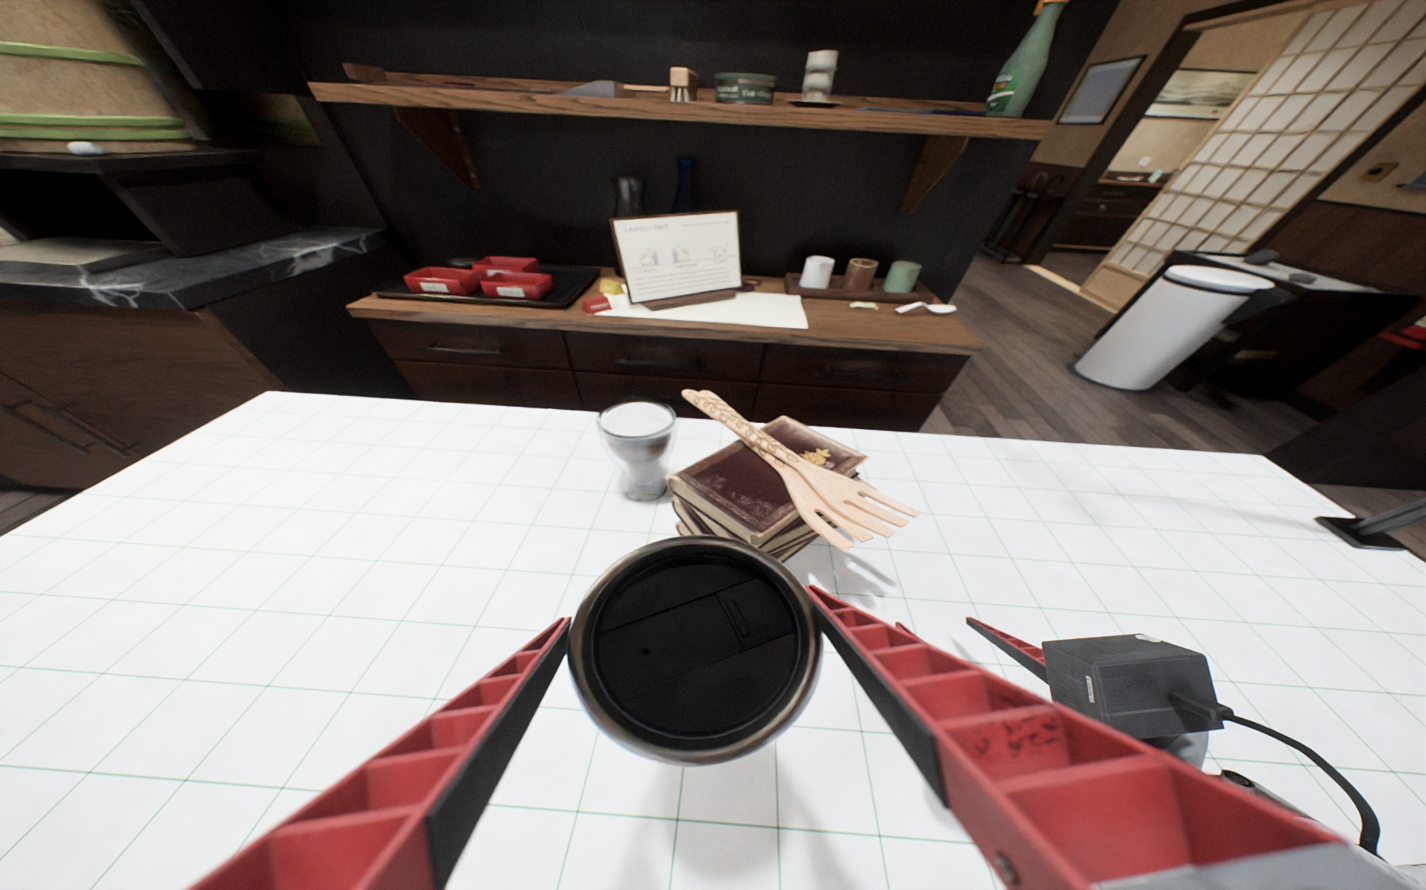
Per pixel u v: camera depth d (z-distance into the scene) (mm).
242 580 460
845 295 942
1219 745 373
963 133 677
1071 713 76
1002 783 63
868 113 665
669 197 957
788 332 796
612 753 349
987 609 471
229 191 835
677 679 141
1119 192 4242
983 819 64
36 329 738
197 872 286
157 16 604
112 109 685
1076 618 466
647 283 829
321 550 495
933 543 543
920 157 864
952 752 70
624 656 147
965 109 792
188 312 687
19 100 626
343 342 952
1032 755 77
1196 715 212
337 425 688
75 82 647
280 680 383
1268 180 2349
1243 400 2142
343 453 634
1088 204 4345
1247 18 2542
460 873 291
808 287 940
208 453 621
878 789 338
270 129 879
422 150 913
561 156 906
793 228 994
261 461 612
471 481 598
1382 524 558
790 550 483
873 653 105
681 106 672
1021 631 451
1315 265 2073
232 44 692
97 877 282
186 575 462
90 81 658
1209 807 60
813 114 670
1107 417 1953
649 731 125
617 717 124
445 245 1081
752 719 130
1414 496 1590
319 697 373
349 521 531
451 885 286
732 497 405
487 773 86
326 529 520
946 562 520
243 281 746
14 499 1294
